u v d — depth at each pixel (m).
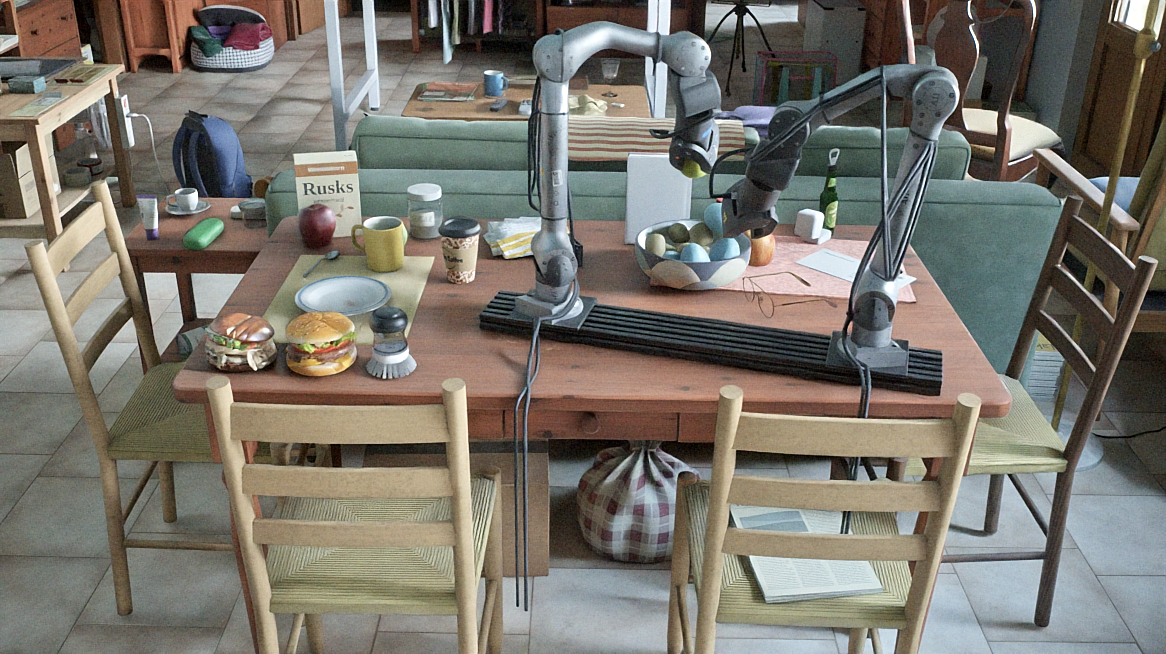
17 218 4.075
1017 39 5.689
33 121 3.786
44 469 2.936
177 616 2.437
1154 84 4.444
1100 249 2.234
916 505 1.664
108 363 3.462
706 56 1.853
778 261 2.331
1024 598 2.530
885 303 1.800
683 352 1.943
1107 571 2.619
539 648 2.368
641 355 1.957
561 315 1.974
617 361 1.936
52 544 2.653
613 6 7.069
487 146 2.746
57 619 2.419
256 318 1.897
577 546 2.683
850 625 1.821
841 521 1.909
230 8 6.863
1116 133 4.816
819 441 1.601
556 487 2.902
